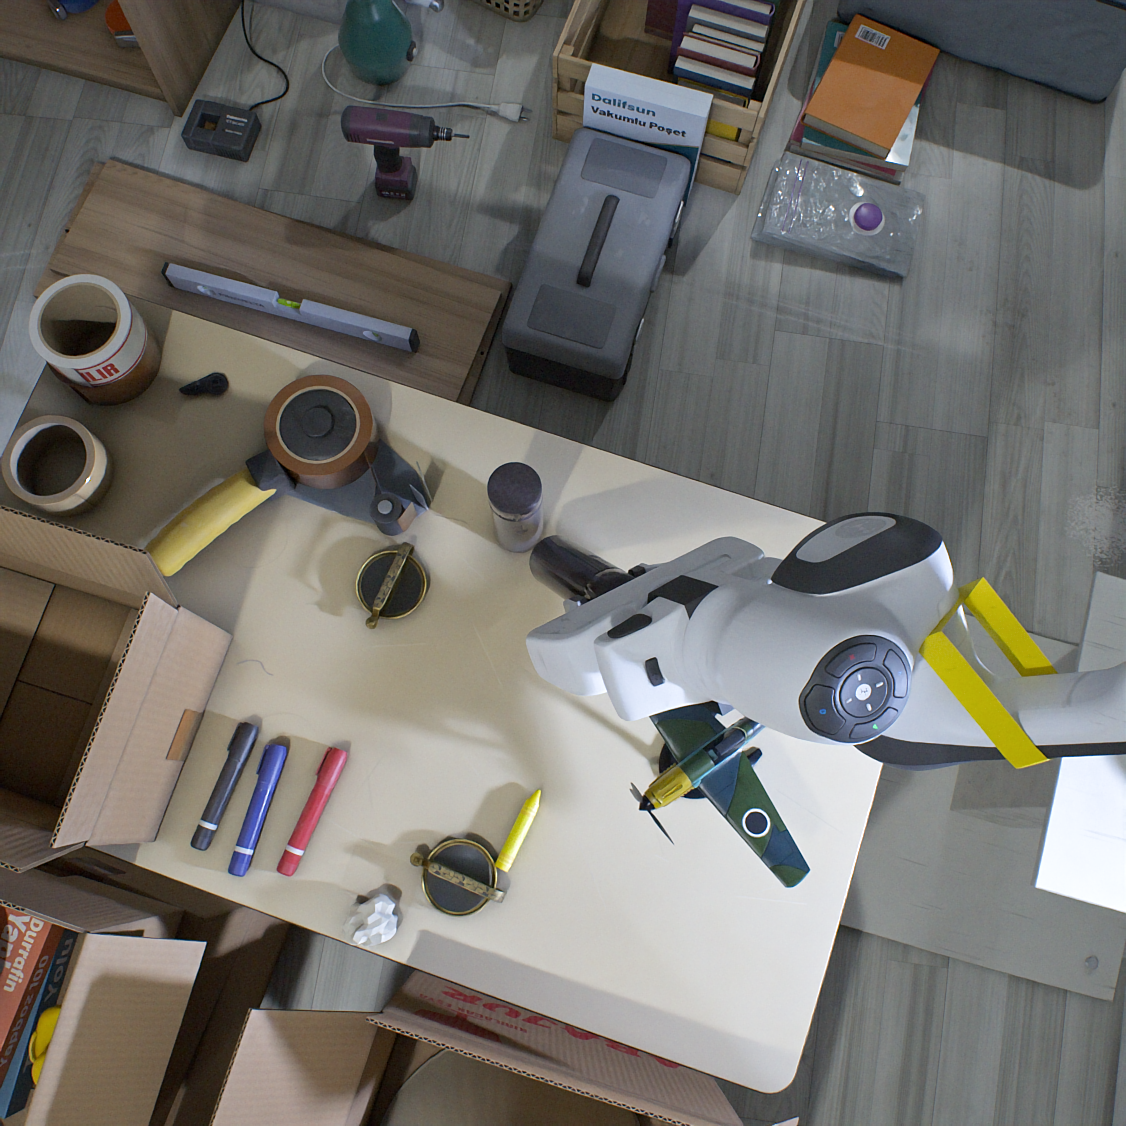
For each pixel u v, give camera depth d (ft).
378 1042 3.691
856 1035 5.581
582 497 3.748
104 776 2.899
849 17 6.854
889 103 6.542
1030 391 6.402
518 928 3.421
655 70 6.815
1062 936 5.652
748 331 6.482
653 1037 3.349
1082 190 6.714
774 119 6.813
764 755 3.548
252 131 6.657
